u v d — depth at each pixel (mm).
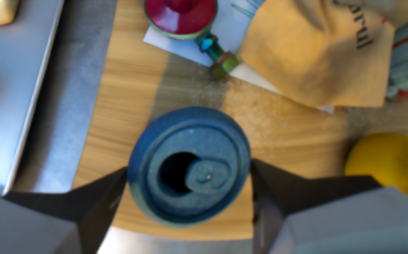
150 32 222
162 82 193
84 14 297
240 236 75
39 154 223
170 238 120
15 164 191
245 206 94
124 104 198
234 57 152
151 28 224
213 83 171
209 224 101
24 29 320
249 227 77
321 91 95
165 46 208
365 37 63
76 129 224
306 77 119
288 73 134
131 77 208
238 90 156
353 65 67
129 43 227
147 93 194
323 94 91
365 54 57
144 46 219
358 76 57
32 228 51
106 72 222
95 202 66
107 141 185
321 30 118
